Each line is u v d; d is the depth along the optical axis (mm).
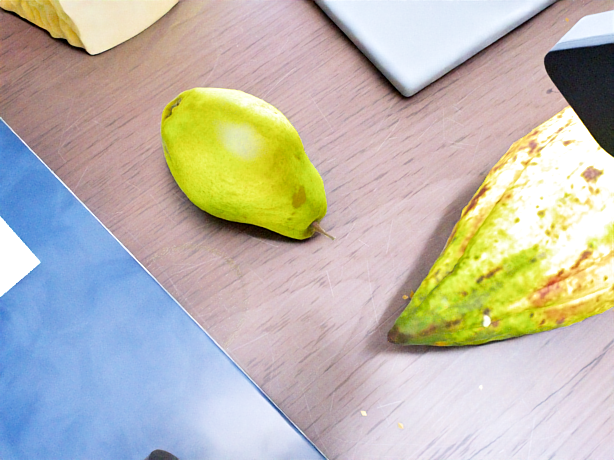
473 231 246
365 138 331
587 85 79
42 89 354
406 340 245
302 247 309
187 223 317
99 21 342
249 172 255
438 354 285
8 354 269
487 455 267
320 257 306
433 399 277
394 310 294
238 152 252
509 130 328
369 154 327
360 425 275
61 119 346
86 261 284
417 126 332
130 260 283
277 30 362
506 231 232
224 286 303
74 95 352
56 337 271
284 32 361
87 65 359
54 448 253
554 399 274
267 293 300
